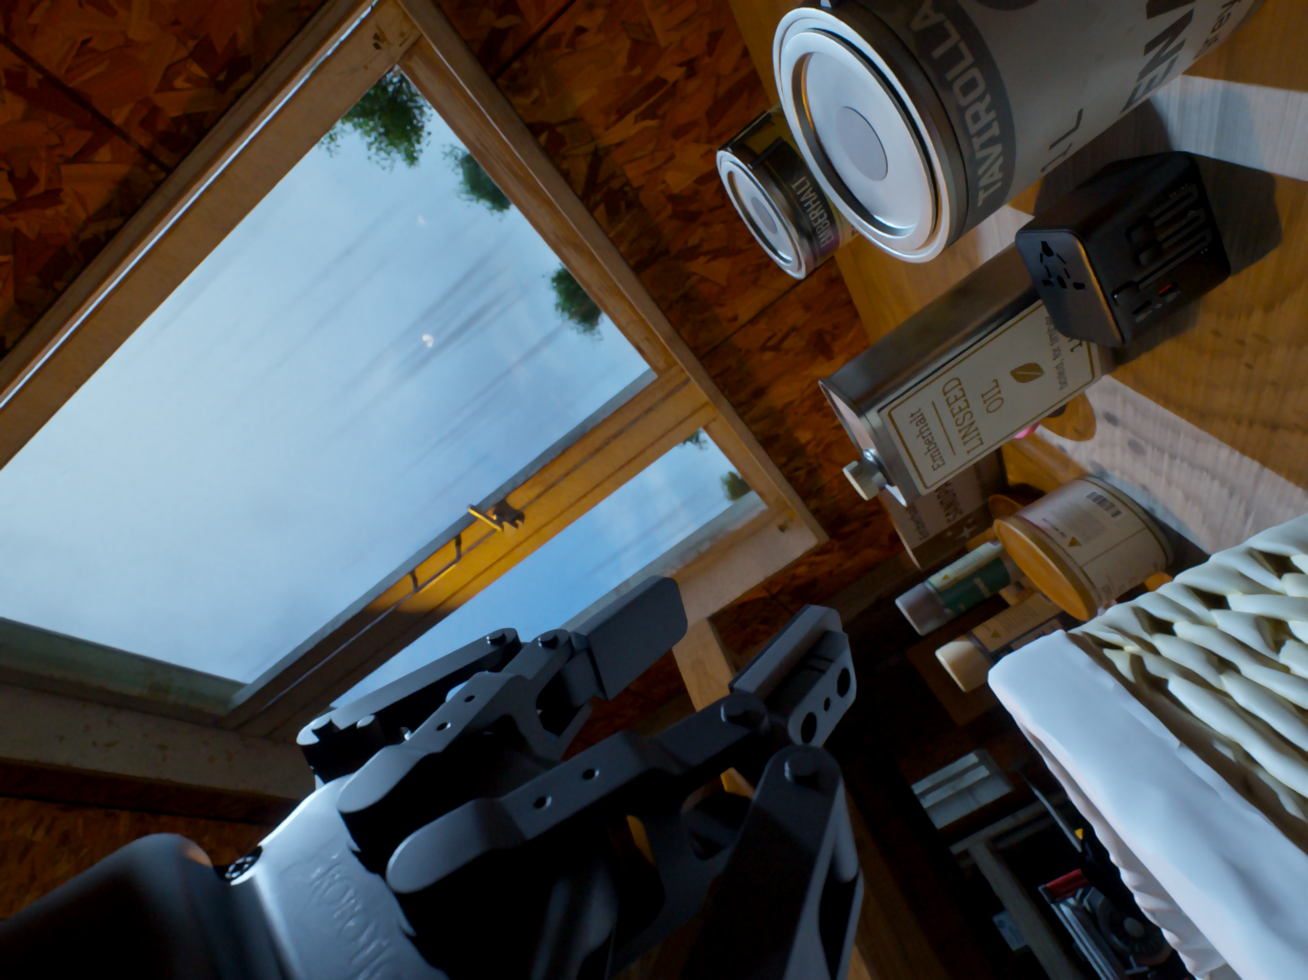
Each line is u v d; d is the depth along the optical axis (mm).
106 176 498
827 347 854
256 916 94
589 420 977
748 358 825
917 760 2430
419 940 84
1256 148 226
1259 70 208
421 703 151
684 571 1287
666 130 604
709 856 105
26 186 487
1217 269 268
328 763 141
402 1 473
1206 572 203
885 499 694
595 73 554
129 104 474
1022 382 377
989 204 212
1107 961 2344
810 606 141
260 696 1139
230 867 111
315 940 88
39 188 490
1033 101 185
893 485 425
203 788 1087
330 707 1812
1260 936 127
